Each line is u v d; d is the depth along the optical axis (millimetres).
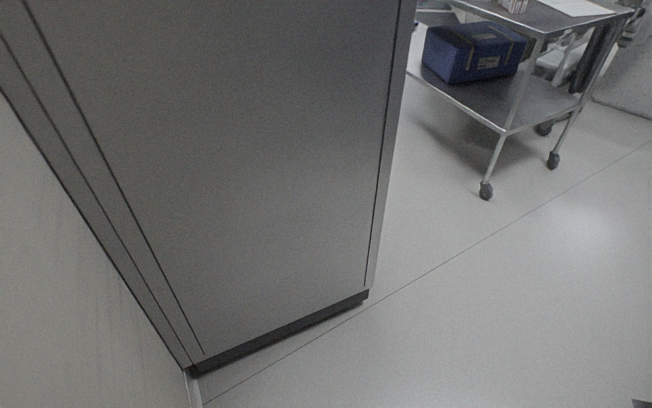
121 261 827
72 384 473
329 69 753
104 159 664
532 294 1566
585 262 1690
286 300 1227
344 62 759
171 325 1044
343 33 717
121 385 641
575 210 1935
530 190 2049
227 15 606
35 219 520
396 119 927
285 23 656
